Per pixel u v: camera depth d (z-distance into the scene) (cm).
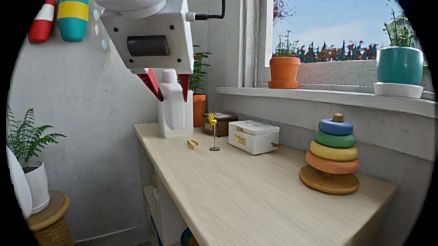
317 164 30.8
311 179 32.2
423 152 26.6
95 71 71.0
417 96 25.9
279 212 25.4
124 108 79.6
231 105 76.9
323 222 23.1
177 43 23.3
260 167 39.9
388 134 31.9
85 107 71.6
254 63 70.9
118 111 78.6
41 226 44.3
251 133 45.6
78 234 78.0
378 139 33.6
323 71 49.1
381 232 34.7
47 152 66.9
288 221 23.6
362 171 38.3
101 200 81.4
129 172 85.9
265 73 68.1
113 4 15.7
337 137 29.2
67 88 66.9
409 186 30.1
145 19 20.1
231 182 33.5
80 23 57.7
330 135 30.1
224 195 29.5
